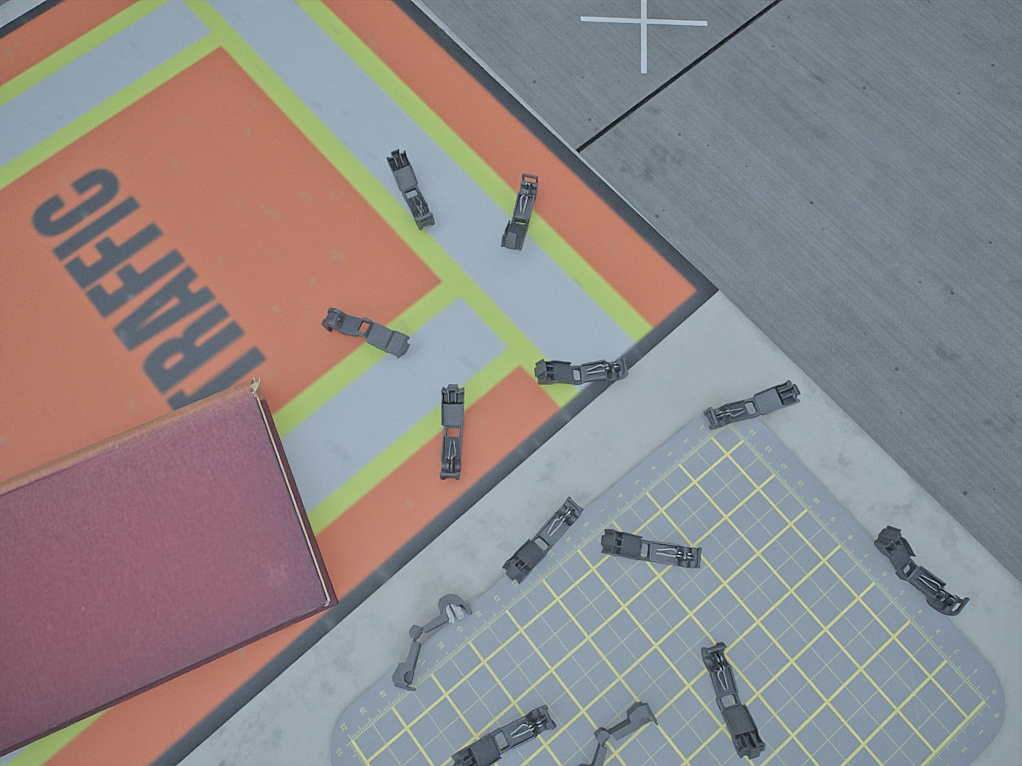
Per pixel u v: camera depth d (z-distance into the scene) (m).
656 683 0.373
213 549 0.372
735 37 1.416
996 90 1.374
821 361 1.210
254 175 0.468
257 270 0.447
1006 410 1.182
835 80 1.384
